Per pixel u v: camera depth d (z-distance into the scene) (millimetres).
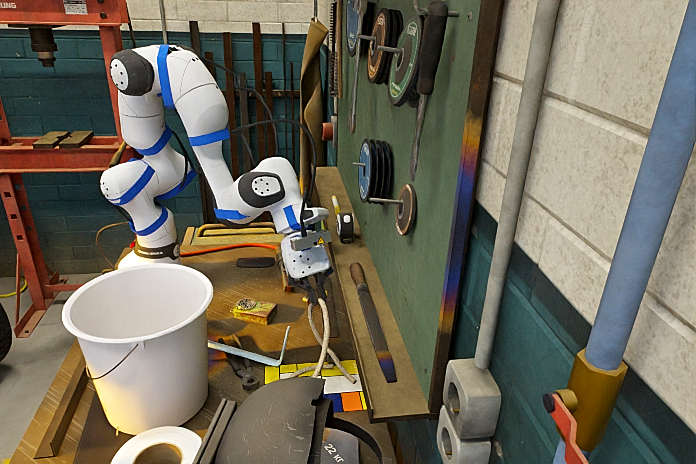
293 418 704
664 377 335
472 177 597
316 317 1417
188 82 1123
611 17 372
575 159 423
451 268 650
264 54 2787
